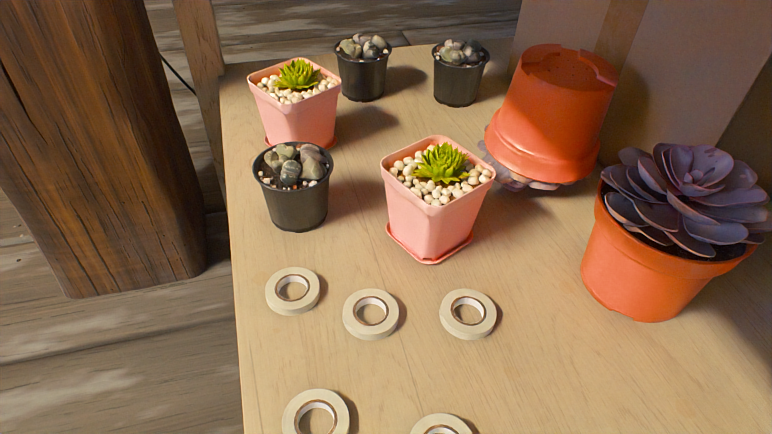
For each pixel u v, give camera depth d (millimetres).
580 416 367
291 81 528
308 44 1443
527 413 368
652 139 505
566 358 401
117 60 563
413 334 413
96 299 785
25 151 600
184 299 791
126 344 731
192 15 643
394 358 397
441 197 411
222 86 687
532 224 511
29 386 680
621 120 540
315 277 442
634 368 397
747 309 442
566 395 379
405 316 426
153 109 645
